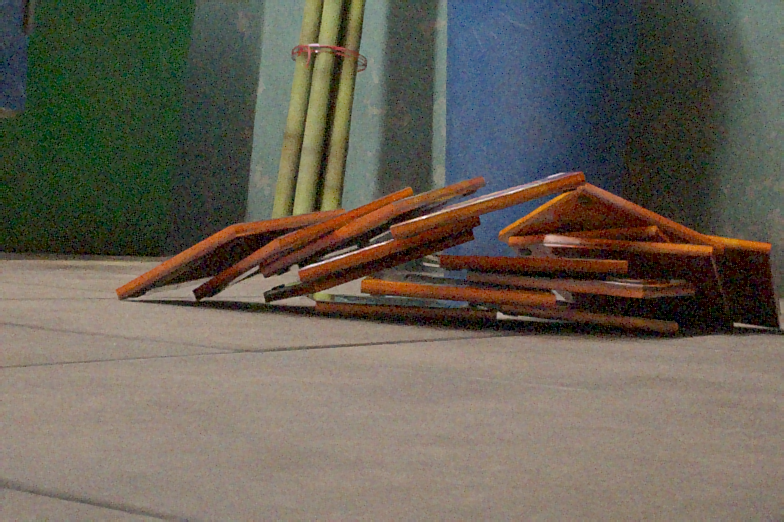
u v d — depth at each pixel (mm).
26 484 293
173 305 951
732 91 1960
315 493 301
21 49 1704
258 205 2375
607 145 1820
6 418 384
